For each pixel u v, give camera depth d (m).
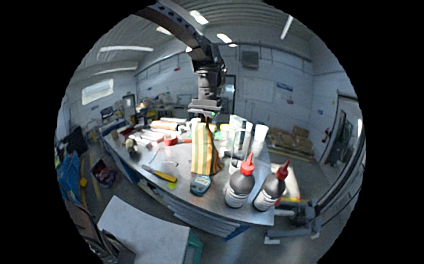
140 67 4.024
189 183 0.372
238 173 0.234
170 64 3.473
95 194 0.765
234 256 0.530
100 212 0.564
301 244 0.355
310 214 0.536
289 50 1.268
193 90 3.862
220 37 2.120
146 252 0.100
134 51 2.336
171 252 0.122
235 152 0.536
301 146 2.271
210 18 1.203
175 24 0.061
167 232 0.169
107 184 0.985
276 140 2.545
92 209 0.492
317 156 1.790
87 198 0.571
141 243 0.118
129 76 4.075
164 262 0.091
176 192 0.329
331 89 0.725
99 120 3.068
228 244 0.669
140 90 5.024
